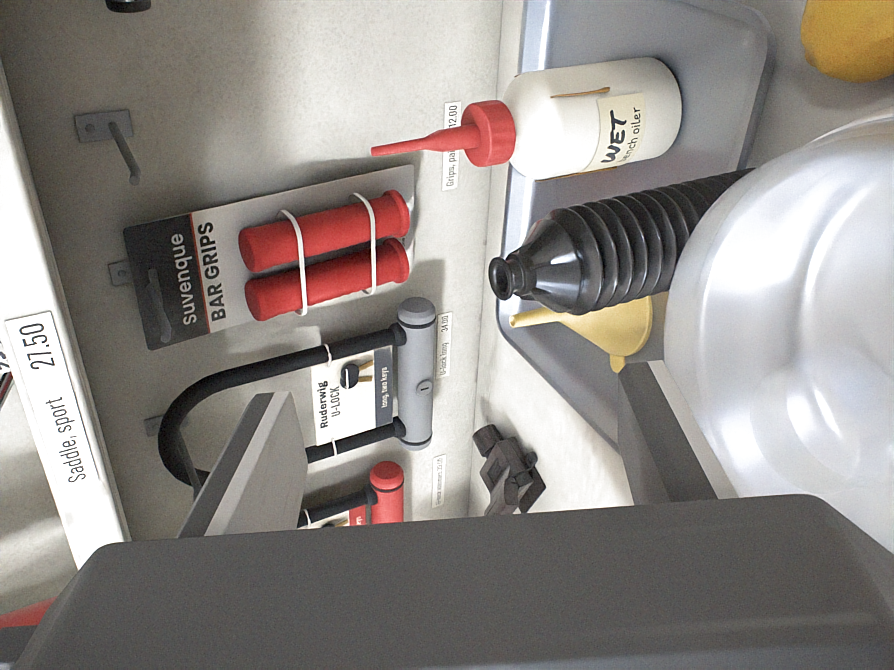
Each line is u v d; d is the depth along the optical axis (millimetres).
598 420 592
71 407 312
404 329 678
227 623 88
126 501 680
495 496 744
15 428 597
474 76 633
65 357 301
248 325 650
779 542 90
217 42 527
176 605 91
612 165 469
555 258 323
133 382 625
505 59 624
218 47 529
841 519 96
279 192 603
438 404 804
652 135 458
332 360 660
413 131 632
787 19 392
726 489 116
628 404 149
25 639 105
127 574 96
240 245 570
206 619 89
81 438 321
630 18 484
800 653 78
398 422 735
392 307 712
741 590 85
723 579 86
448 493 884
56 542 667
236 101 553
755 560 88
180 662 84
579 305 338
